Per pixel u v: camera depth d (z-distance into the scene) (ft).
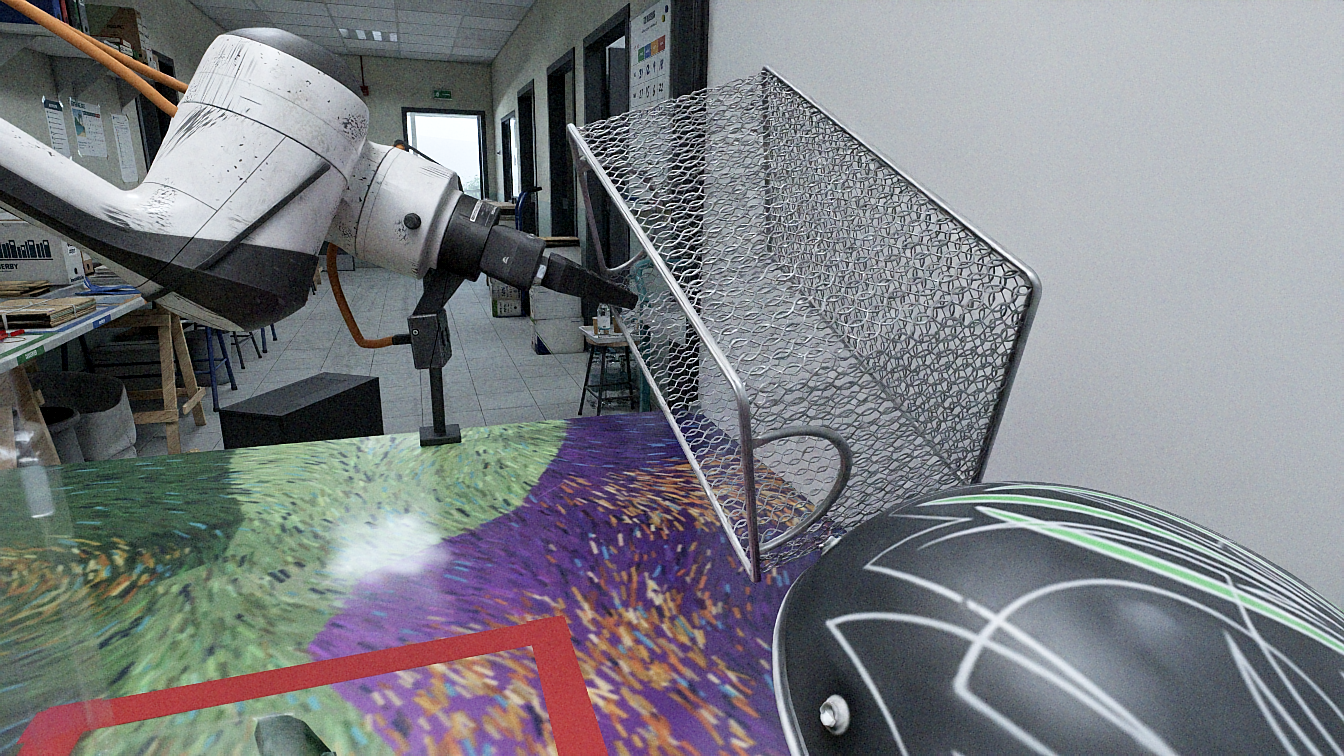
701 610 2.248
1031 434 1.893
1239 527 1.419
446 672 1.945
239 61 1.329
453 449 3.541
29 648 2.011
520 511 2.894
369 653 2.015
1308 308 1.283
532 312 16.915
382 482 3.144
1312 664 0.776
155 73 1.667
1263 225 1.341
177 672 1.925
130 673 1.918
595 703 1.840
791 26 2.902
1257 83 1.334
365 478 3.183
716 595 2.331
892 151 2.353
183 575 2.390
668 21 10.462
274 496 2.988
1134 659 0.776
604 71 15.622
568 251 16.614
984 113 1.968
